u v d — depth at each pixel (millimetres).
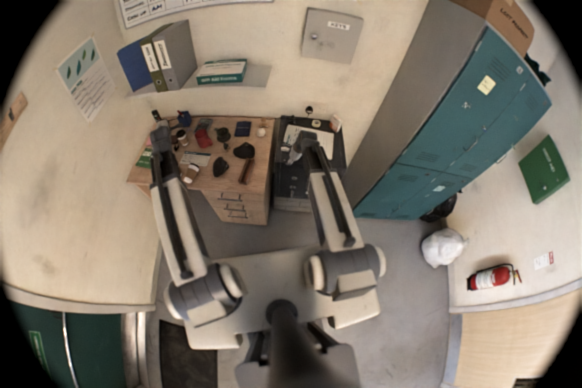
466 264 1432
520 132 570
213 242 1624
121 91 795
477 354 852
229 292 387
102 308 662
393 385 1123
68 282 455
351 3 602
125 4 403
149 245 1329
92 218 713
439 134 760
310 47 800
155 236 1427
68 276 466
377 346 1329
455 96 555
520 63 274
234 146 1189
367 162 1375
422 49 645
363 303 530
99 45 455
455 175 1044
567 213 371
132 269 1071
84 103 528
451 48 462
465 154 847
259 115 1323
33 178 281
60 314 381
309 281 469
